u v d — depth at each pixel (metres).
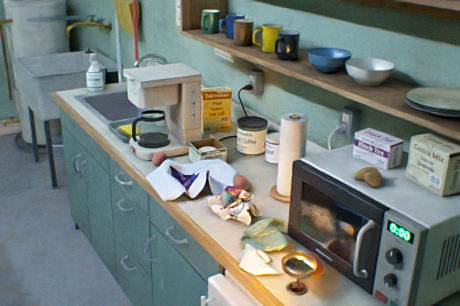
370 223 1.343
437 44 1.593
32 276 2.951
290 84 2.234
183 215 1.796
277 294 1.424
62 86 3.690
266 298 1.418
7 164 4.284
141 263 2.352
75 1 4.534
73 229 3.405
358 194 1.383
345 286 1.461
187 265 1.913
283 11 2.182
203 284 1.825
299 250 1.618
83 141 2.785
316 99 2.111
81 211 3.110
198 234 1.709
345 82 1.693
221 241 1.655
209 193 1.946
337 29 1.938
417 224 1.250
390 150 1.500
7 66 4.235
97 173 2.675
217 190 1.962
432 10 1.563
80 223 3.187
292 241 1.663
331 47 1.982
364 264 1.400
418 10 1.604
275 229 1.679
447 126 1.338
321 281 1.479
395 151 1.518
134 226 2.338
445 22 1.556
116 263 2.690
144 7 3.348
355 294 1.430
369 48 1.824
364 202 1.355
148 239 2.132
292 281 1.470
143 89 2.082
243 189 1.940
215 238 1.670
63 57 4.191
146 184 2.025
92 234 2.992
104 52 4.150
